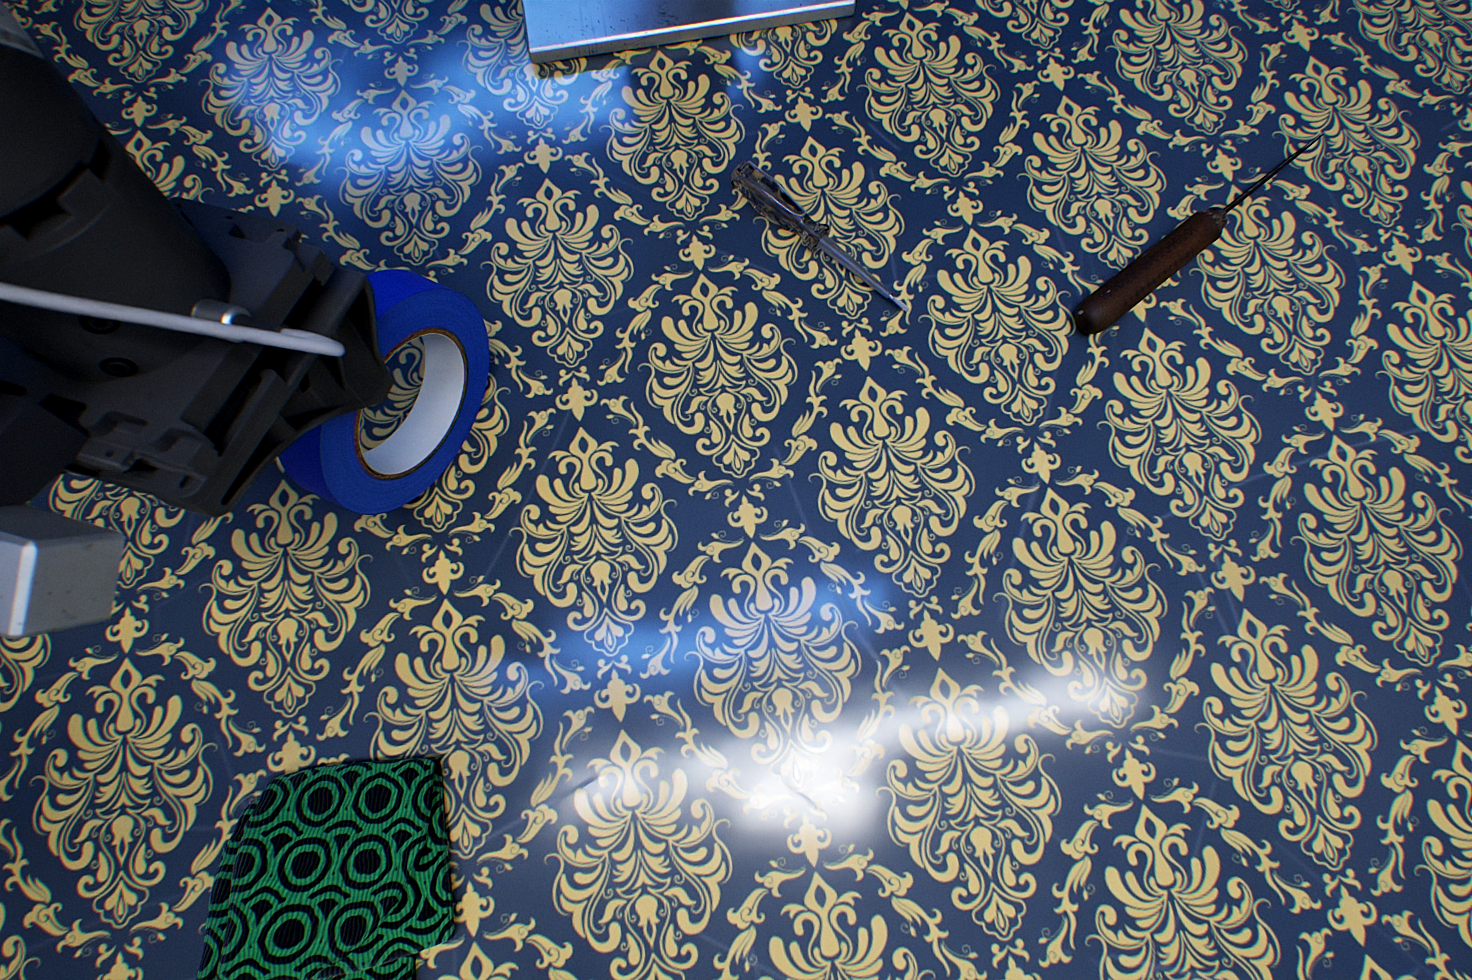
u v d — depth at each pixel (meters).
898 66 0.496
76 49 0.500
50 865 0.374
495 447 0.429
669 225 0.465
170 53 0.499
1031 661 0.398
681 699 0.393
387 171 0.476
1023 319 0.449
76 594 0.187
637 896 0.370
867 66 0.496
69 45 0.501
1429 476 0.424
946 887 0.371
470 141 0.481
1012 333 0.446
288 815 0.361
